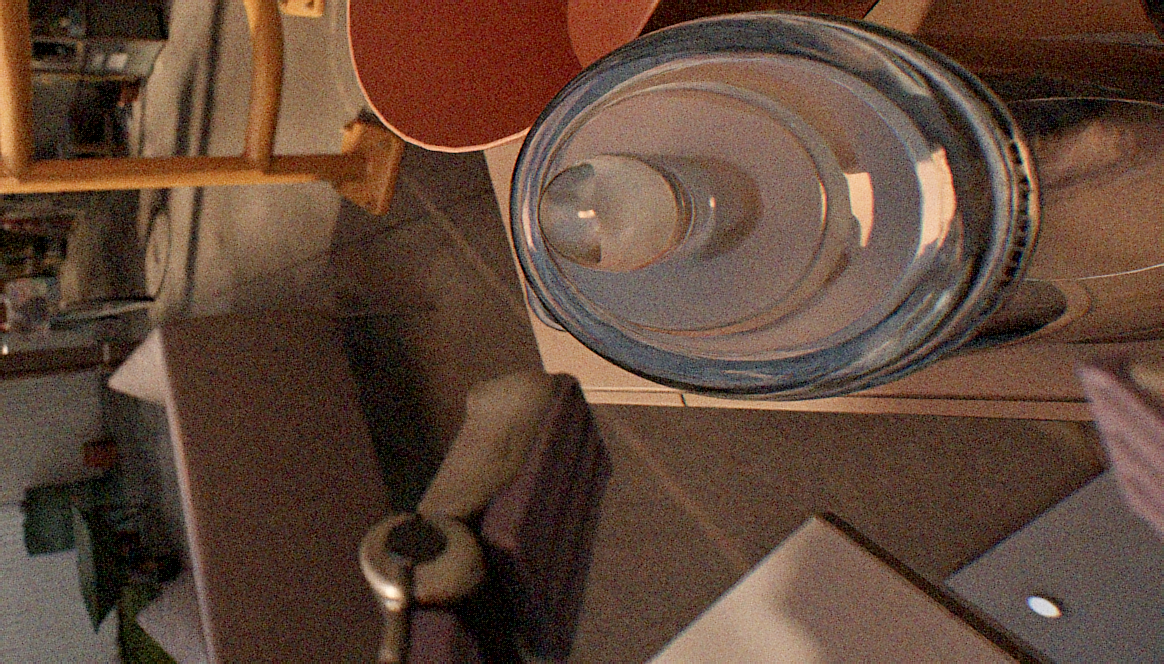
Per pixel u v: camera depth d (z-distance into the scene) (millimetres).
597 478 74
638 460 972
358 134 1618
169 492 3721
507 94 249
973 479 637
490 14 263
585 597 1071
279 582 1054
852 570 250
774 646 277
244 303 2480
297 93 1984
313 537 1098
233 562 1059
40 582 5427
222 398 1187
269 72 1409
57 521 4896
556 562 60
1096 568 561
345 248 1753
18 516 5545
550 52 263
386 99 247
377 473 1183
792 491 784
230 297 2624
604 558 1034
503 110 240
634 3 239
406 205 1488
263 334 1267
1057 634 583
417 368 1474
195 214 3027
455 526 60
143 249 4100
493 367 1248
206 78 2795
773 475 803
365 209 1652
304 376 1239
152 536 4199
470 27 263
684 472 907
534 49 263
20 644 5260
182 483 1123
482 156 1253
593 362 265
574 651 1096
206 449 1141
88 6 3331
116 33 3321
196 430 1154
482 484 65
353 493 1151
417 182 1446
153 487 4111
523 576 57
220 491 1110
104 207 5440
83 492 5086
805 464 770
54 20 3308
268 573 1058
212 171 1474
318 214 1889
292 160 1528
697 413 887
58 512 4926
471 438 75
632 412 978
